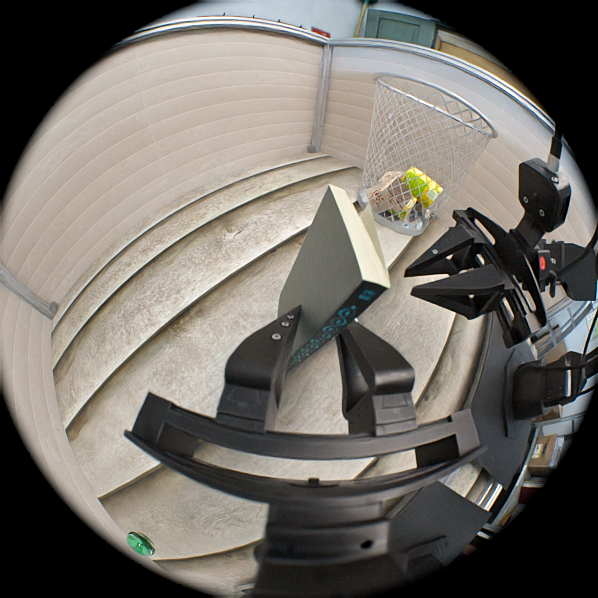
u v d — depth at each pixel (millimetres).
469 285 89
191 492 120
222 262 308
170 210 392
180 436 53
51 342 160
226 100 275
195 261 307
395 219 412
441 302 115
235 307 268
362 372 73
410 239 379
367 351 76
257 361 65
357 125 440
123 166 225
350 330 96
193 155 360
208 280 288
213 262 307
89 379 165
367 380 67
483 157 209
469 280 91
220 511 111
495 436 115
